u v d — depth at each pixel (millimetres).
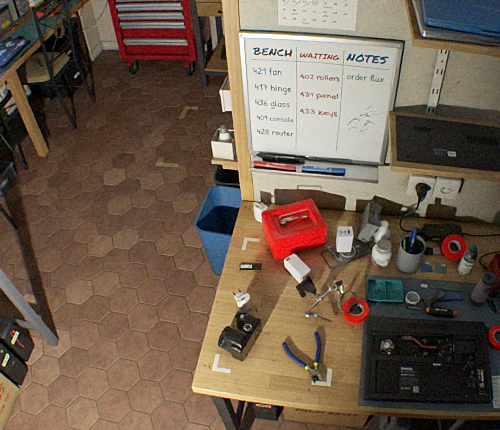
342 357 1241
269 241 1481
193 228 2609
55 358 2018
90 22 3873
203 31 3708
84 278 2358
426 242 1522
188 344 2104
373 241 1530
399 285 1401
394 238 1537
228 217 2416
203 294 2302
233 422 1498
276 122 1383
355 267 1457
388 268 1452
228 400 1381
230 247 1519
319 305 1362
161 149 3098
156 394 1920
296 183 1573
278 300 1376
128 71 3849
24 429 1749
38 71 3008
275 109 1349
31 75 2983
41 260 2435
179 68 3850
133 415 1844
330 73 1236
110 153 3080
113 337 2117
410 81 1228
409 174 1471
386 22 1116
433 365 1185
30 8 3217
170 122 3311
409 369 1181
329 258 1484
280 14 1142
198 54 3415
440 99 1253
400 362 1197
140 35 3537
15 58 2622
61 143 3173
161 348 2085
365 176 1413
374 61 1189
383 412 1127
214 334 1295
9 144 2848
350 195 1578
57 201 2763
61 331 2126
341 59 1200
